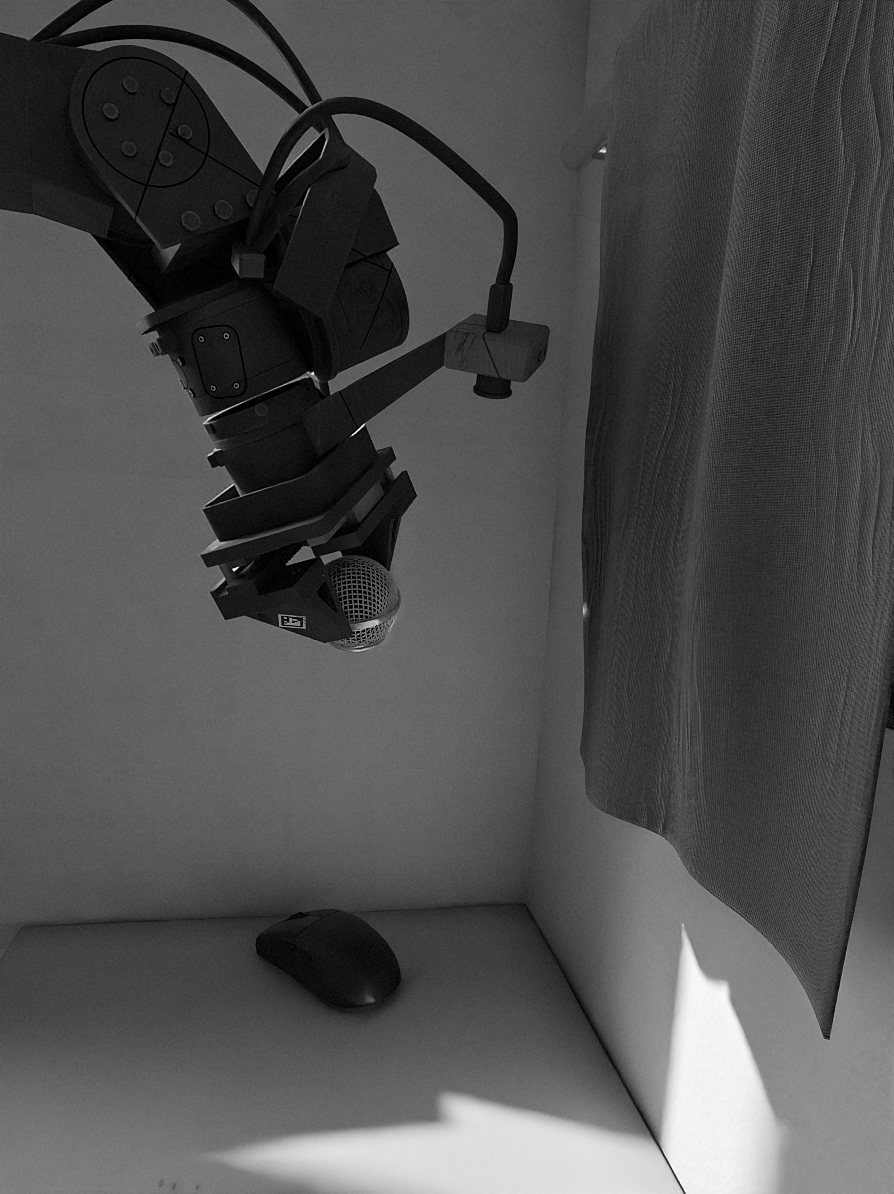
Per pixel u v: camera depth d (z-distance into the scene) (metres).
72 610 0.571
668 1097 0.412
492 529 0.626
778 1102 0.319
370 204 0.350
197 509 0.579
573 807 0.571
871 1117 0.267
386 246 0.356
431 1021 0.508
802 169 0.194
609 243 0.328
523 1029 0.505
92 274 0.544
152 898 0.611
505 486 0.624
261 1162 0.391
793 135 0.196
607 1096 0.450
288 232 0.335
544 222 0.602
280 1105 0.429
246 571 0.363
